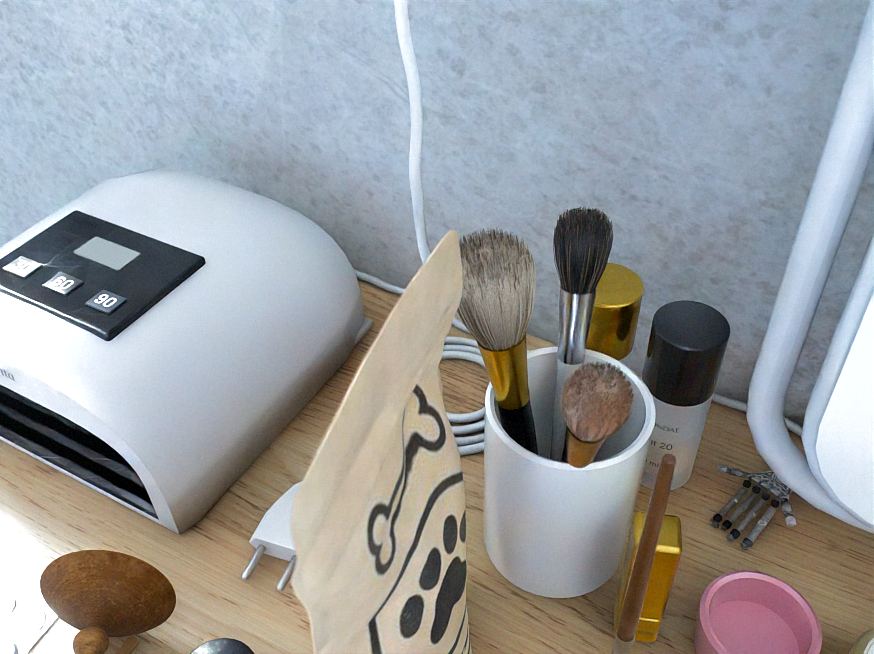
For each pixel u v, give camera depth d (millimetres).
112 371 417
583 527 377
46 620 411
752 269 465
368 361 244
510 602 416
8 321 436
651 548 306
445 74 488
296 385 495
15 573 432
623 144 458
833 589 419
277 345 474
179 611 415
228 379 448
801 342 333
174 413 422
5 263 470
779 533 443
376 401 261
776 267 457
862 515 335
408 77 347
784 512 432
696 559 432
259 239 494
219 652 373
